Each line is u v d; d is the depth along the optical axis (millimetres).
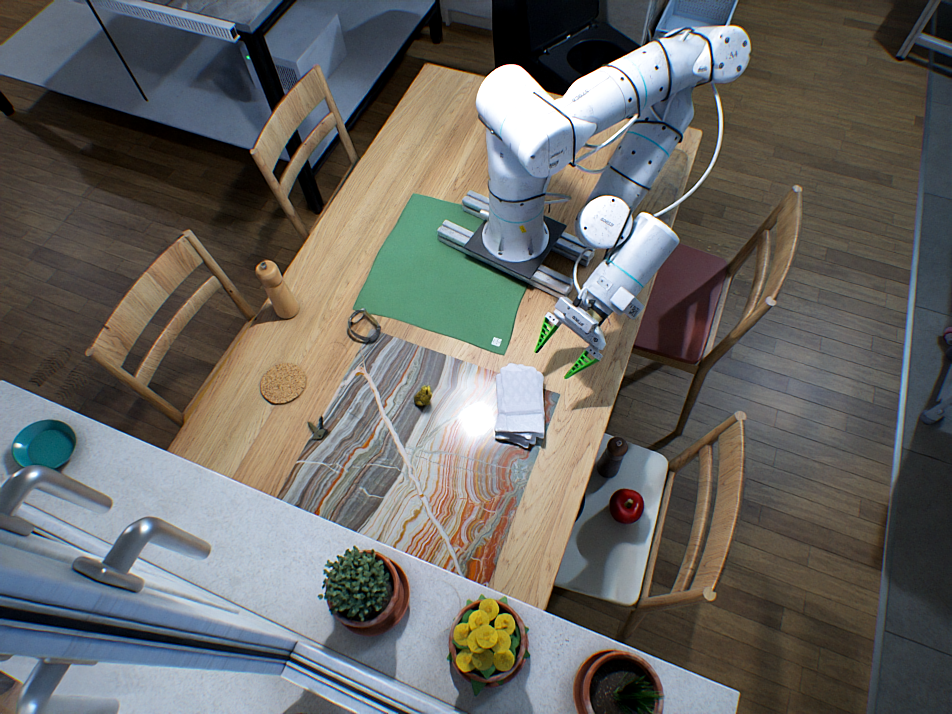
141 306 1486
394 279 1508
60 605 409
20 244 2555
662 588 1850
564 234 1505
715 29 1159
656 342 1730
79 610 432
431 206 1614
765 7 3167
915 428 2065
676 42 1145
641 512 1430
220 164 2737
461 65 3008
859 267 2381
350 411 1344
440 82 1845
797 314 2289
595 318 1246
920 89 2848
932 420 2049
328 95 1890
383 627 979
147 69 2703
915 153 2657
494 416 1329
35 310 2394
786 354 2211
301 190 2649
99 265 2489
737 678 1731
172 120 2540
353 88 2599
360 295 1488
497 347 1409
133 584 515
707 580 1132
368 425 1327
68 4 2959
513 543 1203
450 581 1020
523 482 1258
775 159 2660
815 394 2134
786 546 1897
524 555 1192
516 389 1316
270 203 2619
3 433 1168
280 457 1300
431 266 1523
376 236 1573
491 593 1010
